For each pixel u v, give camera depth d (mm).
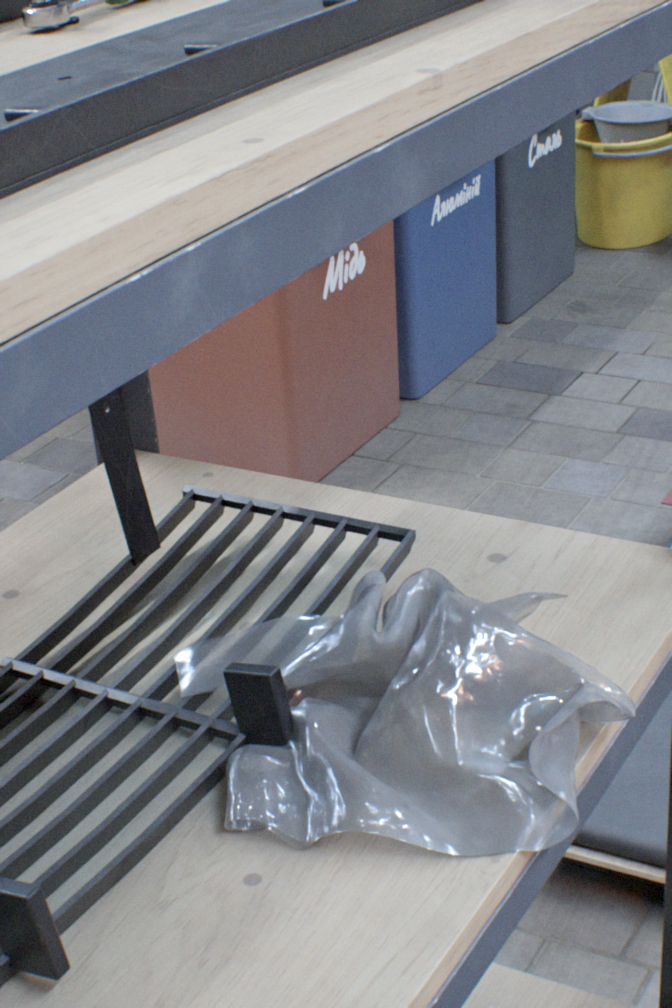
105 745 944
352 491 1251
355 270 2663
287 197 527
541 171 3298
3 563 1189
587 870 1736
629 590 1077
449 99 624
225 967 775
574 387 2975
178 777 925
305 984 760
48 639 1050
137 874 847
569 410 2882
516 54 673
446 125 621
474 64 638
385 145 581
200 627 1080
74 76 652
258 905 817
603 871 1735
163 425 2730
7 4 827
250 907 816
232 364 2586
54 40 765
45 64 687
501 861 832
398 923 795
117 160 520
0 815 904
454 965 785
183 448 2730
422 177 610
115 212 461
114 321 456
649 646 1011
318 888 825
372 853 848
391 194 590
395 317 2828
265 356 2542
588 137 3835
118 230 453
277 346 2520
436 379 3026
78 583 1151
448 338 3040
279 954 781
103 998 761
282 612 1061
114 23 795
